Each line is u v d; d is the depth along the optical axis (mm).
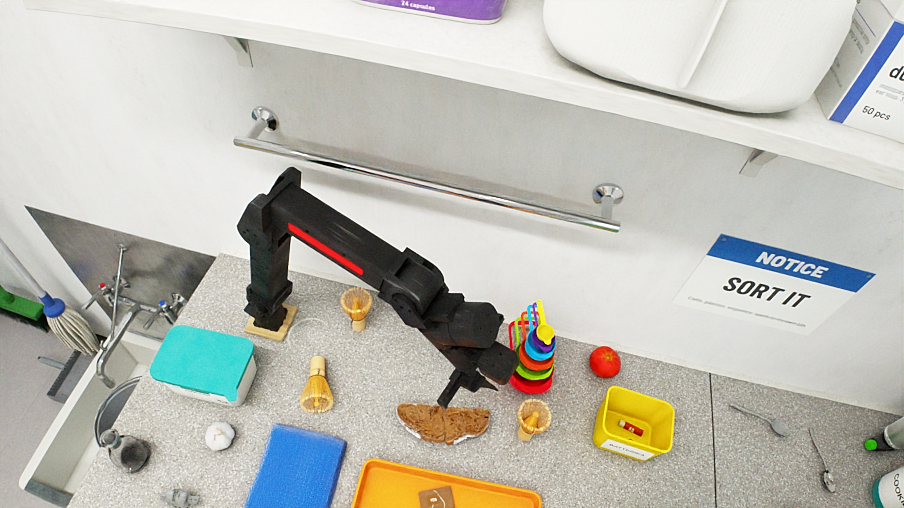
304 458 891
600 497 916
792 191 714
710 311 956
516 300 1074
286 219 694
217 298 1098
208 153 939
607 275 948
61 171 1096
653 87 422
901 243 730
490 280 1041
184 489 856
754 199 742
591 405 1026
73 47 806
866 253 763
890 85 403
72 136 990
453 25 476
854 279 807
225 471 883
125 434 901
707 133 440
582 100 445
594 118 704
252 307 963
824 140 423
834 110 436
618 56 407
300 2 481
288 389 989
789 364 1029
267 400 971
